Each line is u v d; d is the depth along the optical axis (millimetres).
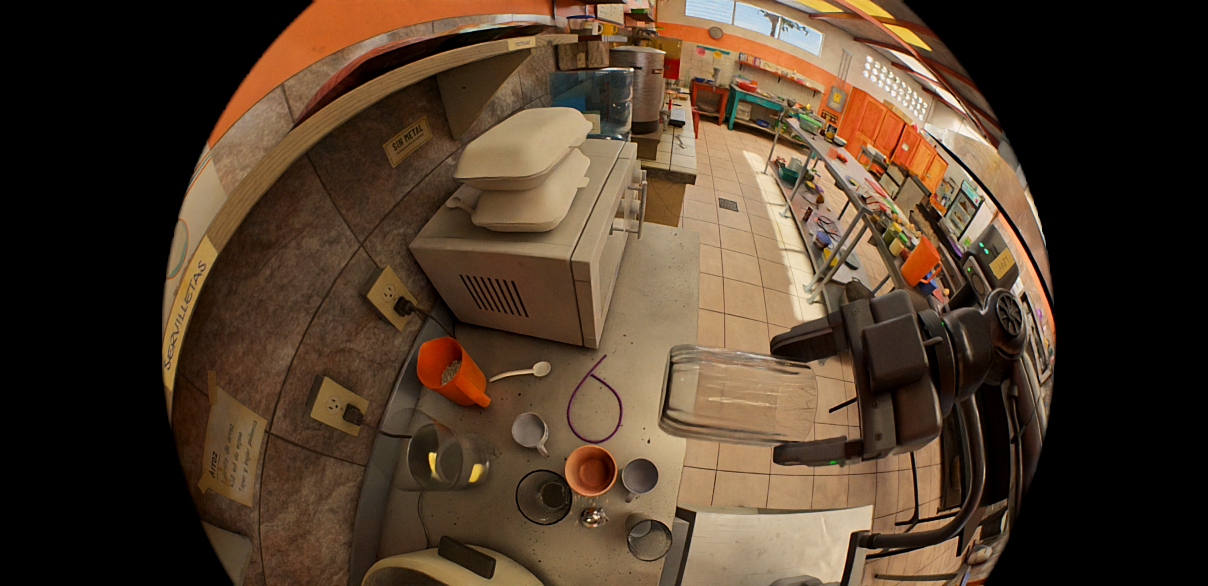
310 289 248
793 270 1968
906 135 1924
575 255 374
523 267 404
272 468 156
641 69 694
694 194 2455
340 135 200
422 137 377
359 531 314
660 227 810
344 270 312
